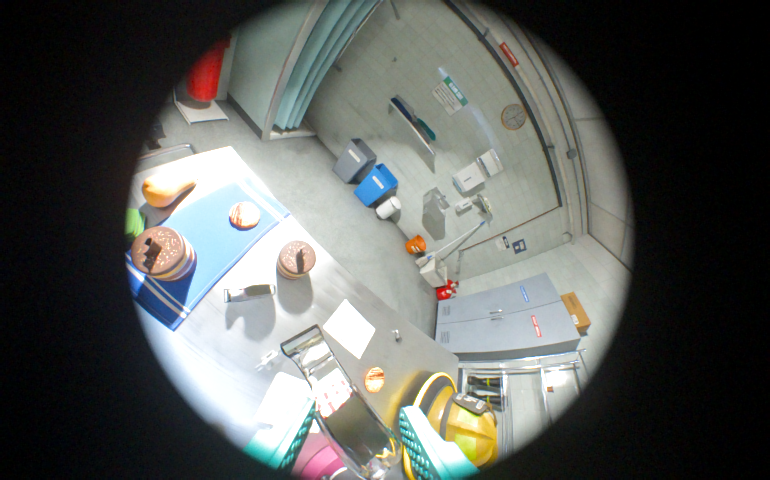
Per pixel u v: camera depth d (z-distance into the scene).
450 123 1.433
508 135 1.254
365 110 1.639
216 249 0.224
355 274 1.514
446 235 2.373
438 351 0.588
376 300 0.483
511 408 0.835
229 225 0.259
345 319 0.374
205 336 0.155
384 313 0.481
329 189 1.777
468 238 2.252
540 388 0.800
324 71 1.048
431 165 1.820
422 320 1.952
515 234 1.889
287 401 0.189
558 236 1.587
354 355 0.340
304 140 1.813
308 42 0.721
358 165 1.806
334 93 1.584
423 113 1.466
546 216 1.539
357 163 1.791
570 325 0.801
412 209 2.317
